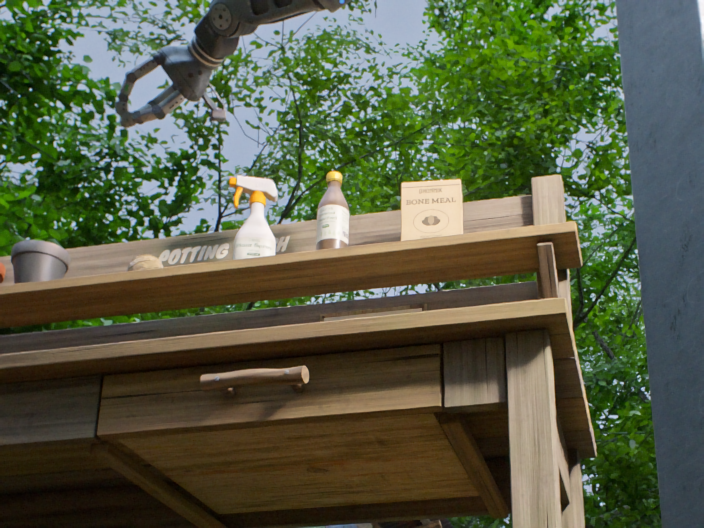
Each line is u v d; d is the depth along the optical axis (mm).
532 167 20744
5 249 11308
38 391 1653
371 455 1707
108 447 1625
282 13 1690
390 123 16405
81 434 1611
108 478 2098
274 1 1693
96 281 2144
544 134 19088
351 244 2266
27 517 2148
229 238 2331
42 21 12519
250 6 1715
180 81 1792
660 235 1004
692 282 957
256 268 2094
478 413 1813
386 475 1797
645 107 1062
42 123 13075
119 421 1604
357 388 1549
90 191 15726
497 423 1856
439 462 1741
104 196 15630
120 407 1613
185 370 1615
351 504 1942
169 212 16431
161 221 16683
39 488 2150
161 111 1794
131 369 1634
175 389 1606
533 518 1420
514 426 1473
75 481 2113
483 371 1524
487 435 1908
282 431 1606
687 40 1031
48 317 2272
